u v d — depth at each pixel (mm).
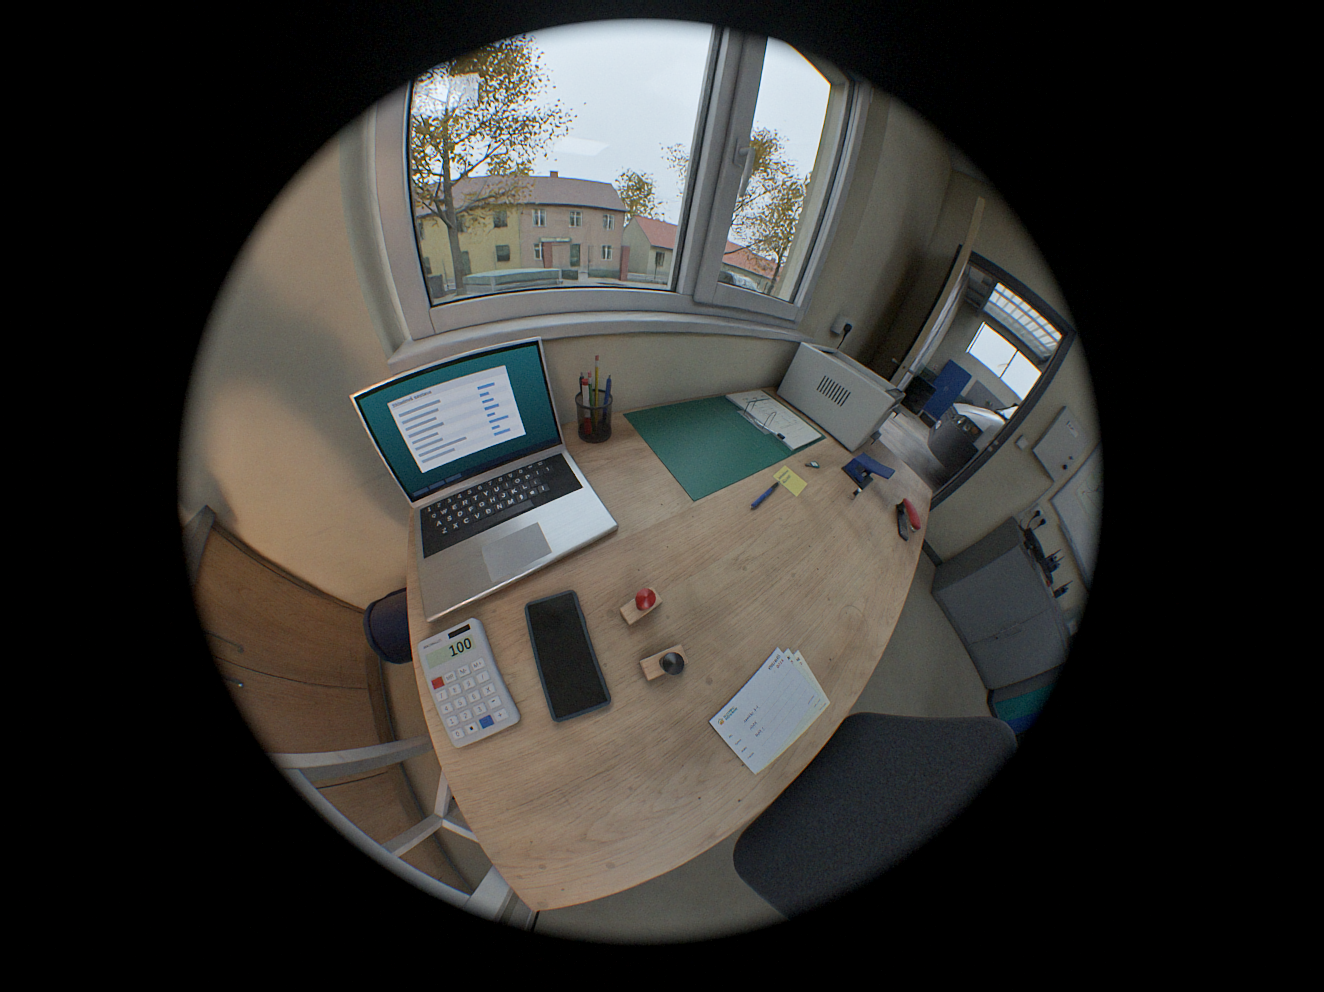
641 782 165
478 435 366
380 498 414
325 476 292
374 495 399
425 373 273
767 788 153
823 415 709
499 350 326
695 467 508
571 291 413
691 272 488
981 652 567
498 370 340
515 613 282
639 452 522
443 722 162
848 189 337
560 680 229
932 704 545
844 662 262
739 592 338
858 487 549
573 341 436
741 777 167
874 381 714
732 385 796
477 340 326
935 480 2127
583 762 176
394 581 611
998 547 613
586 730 202
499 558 313
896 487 585
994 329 2119
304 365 166
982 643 579
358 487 361
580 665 244
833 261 583
